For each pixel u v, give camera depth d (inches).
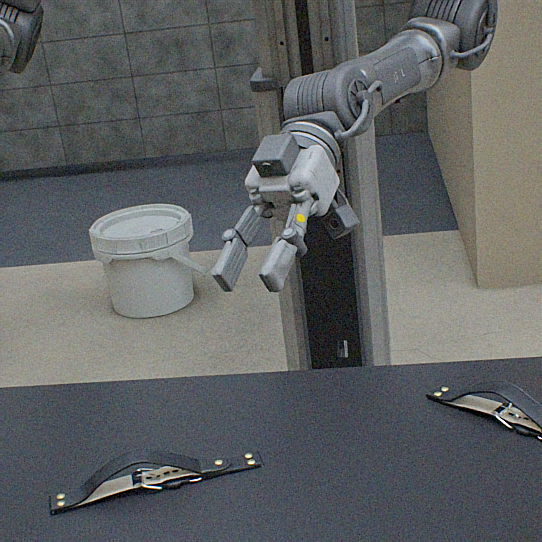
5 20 45.95
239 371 97.57
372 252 53.67
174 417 32.12
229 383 33.86
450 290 109.79
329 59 49.09
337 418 30.83
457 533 24.88
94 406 33.47
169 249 109.34
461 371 32.70
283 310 56.14
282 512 26.59
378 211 53.18
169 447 30.41
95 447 30.94
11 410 33.92
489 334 98.59
